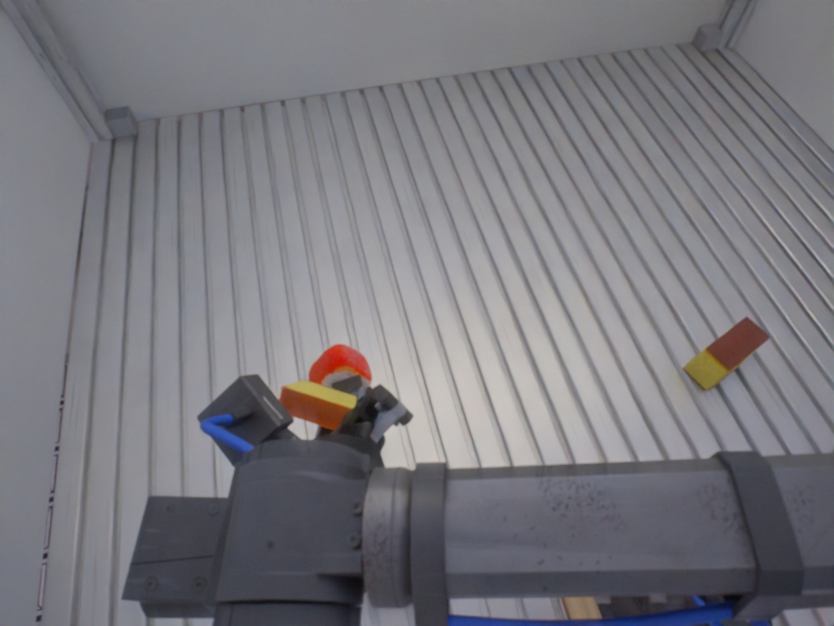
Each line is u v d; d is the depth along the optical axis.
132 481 0.621
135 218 0.839
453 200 0.870
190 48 0.879
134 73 0.890
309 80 0.983
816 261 0.821
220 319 0.742
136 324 0.735
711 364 0.661
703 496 0.197
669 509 0.197
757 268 0.805
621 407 0.681
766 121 0.993
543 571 0.191
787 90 1.016
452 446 0.650
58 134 0.817
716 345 0.659
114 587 0.572
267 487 0.210
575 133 0.964
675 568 0.186
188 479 0.624
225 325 0.737
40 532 0.580
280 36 0.901
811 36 0.945
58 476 0.623
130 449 0.641
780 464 0.202
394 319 0.746
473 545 0.199
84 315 0.742
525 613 0.562
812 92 0.966
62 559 0.575
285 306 0.755
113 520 0.600
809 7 0.937
